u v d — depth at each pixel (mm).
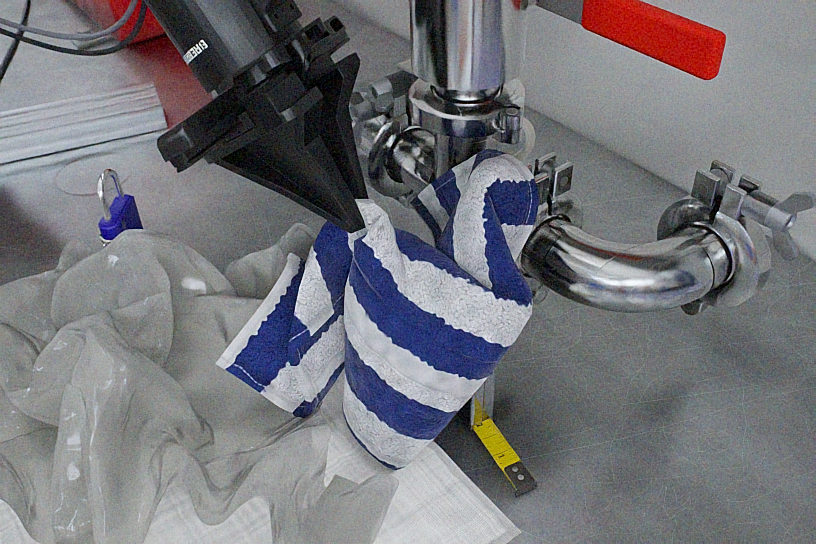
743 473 448
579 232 450
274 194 668
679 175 670
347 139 421
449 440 471
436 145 487
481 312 406
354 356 432
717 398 489
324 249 435
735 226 434
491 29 416
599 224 625
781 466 451
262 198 664
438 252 427
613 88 690
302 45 384
